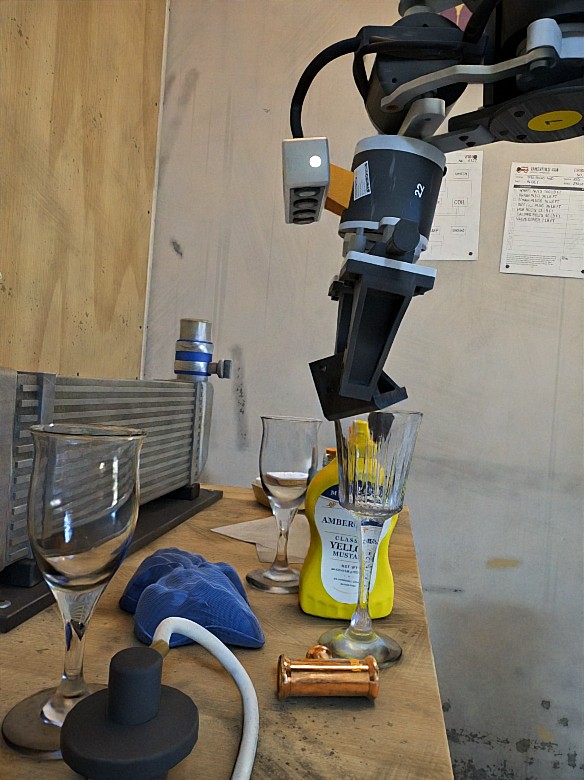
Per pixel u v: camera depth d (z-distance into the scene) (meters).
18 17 0.967
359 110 1.466
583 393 1.375
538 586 1.392
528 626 1.395
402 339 1.447
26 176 1.018
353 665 0.406
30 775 0.309
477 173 1.415
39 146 1.047
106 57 1.253
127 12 1.329
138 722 0.288
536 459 1.393
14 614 0.478
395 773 0.333
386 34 0.312
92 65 1.200
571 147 1.380
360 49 0.314
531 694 1.394
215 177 1.530
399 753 0.351
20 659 0.431
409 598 0.620
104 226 1.298
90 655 0.445
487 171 1.413
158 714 0.298
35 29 1.012
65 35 1.100
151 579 0.526
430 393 1.435
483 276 1.414
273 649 0.477
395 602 0.605
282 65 1.500
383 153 0.316
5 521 0.503
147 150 1.484
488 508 1.411
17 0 0.961
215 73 1.530
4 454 0.495
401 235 0.258
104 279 1.315
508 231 1.402
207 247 1.534
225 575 0.520
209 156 1.533
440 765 0.343
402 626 0.544
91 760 0.267
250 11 1.514
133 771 0.267
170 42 1.552
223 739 0.352
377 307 0.308
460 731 1.422
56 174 1.105
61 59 1.093
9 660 0.428
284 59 1.499
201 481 1.536
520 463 1.399
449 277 1.428
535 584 1.393
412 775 0.332
